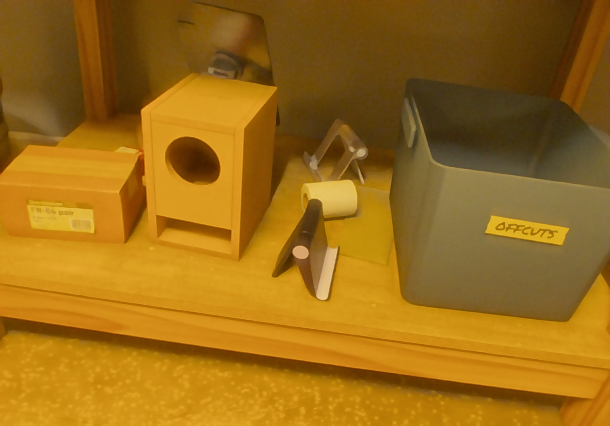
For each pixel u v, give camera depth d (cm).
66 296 71.4
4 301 72.9
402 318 71.5
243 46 85.8
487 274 69.6
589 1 94.0
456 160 94.7
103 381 79.6
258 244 81.7
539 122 90.6
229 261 77.4
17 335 84.8
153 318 72.3
